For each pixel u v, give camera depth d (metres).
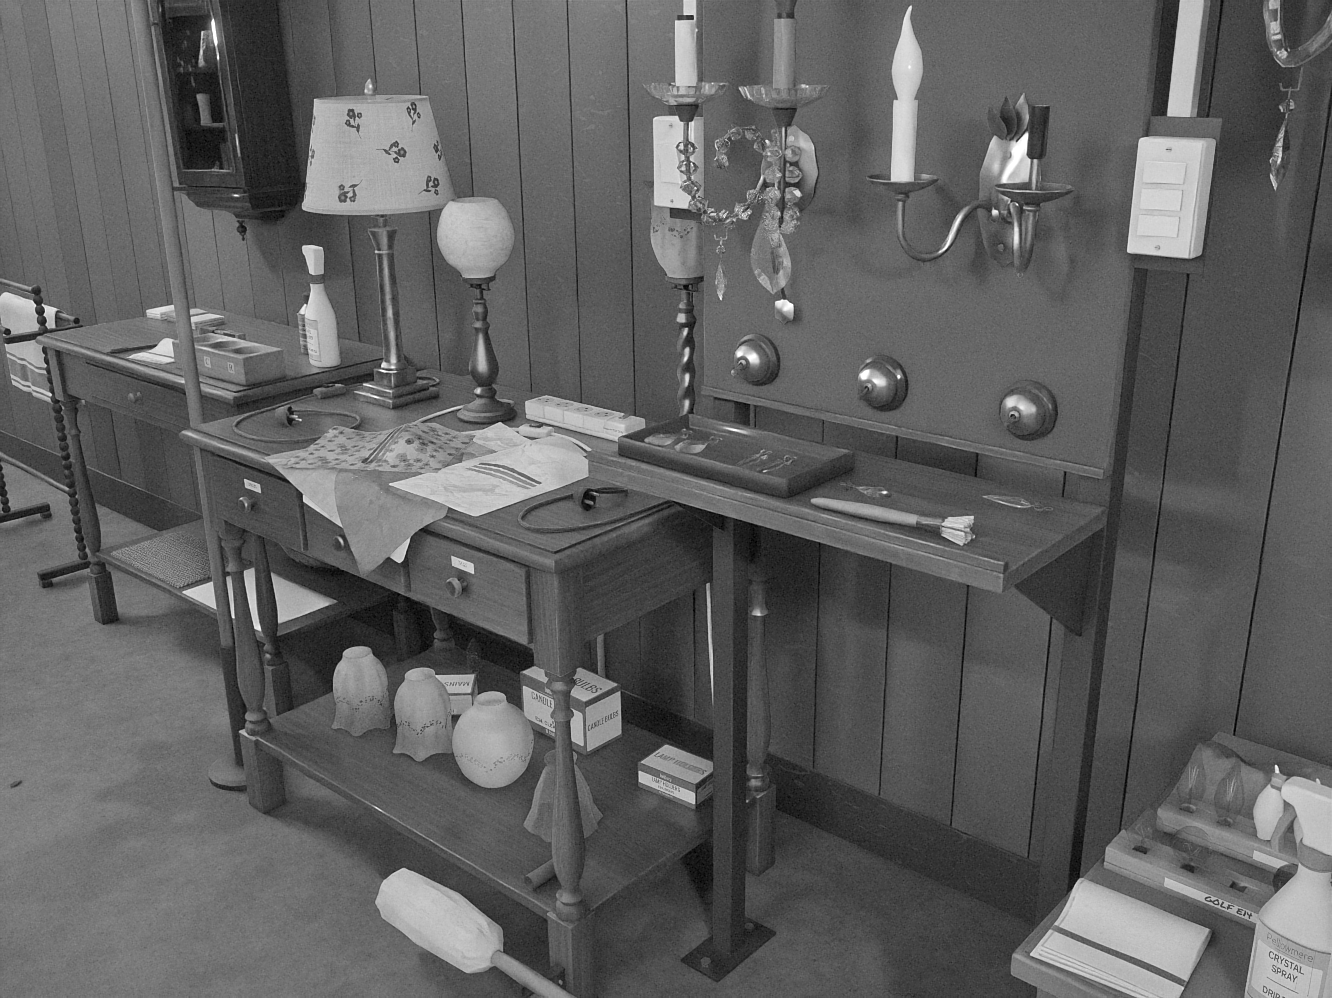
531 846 2.211
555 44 2.465
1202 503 1.874
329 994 2.124
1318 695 1.836
